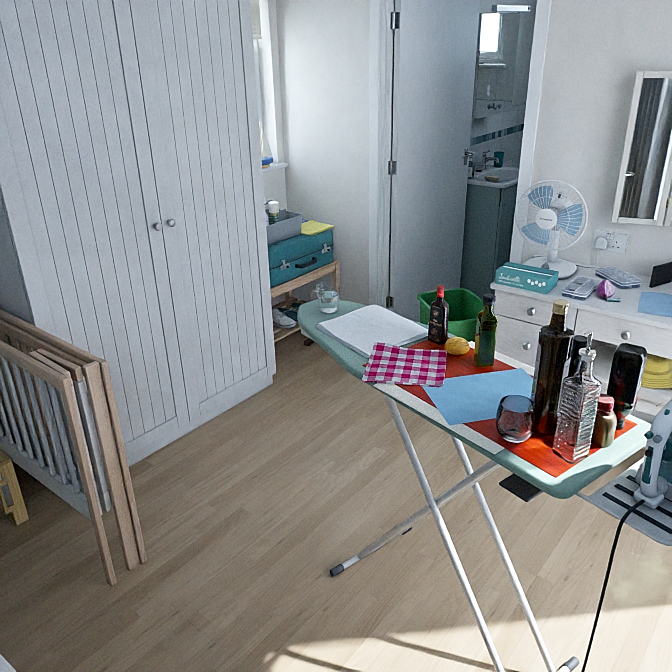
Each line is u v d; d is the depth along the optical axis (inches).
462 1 140.57
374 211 141.19
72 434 77.27
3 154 80.61
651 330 93.85
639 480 52.45
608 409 54.23
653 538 47.13
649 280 107.09
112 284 98.31
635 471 54.28
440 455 113.09
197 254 110.02
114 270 97.94
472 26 146.22
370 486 105.86
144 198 98.50
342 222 148.96
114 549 94.20
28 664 77.25
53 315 91.96
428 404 62.43
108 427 80.78
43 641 80.14
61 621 82.82
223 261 115.21
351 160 140.97
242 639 79.75
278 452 114.98
